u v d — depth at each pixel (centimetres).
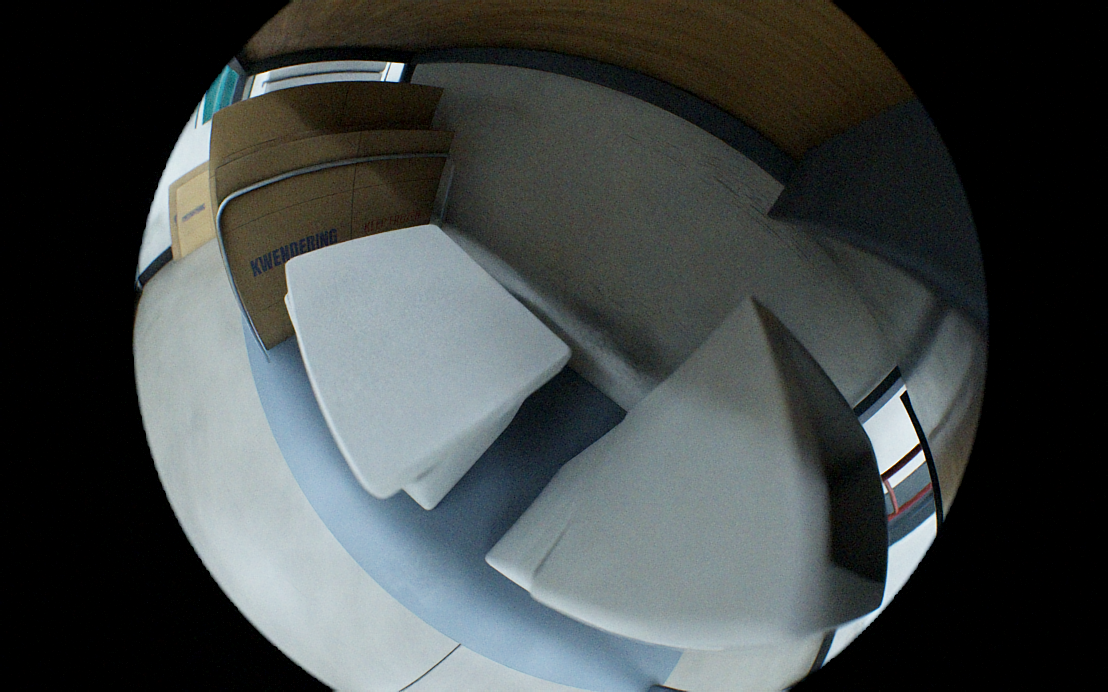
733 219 40.5
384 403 19.0
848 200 8.2
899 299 7.2
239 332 42.0
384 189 43.2
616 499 18.2
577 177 52.5
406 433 18.3
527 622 25.9
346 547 23.3
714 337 23.6
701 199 42.1
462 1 13.5
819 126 12.2
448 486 34.6
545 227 62.2
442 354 25.2
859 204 6.9
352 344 20.9
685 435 16.5
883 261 7.0
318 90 20.9
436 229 40.6
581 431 61.6
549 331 34.1
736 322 20.5
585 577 11.9
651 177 45.0
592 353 71.8
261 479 26.3
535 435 56.2
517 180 59.9
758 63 10.4
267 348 35.9
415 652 17.3
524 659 19.0
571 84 41.6
